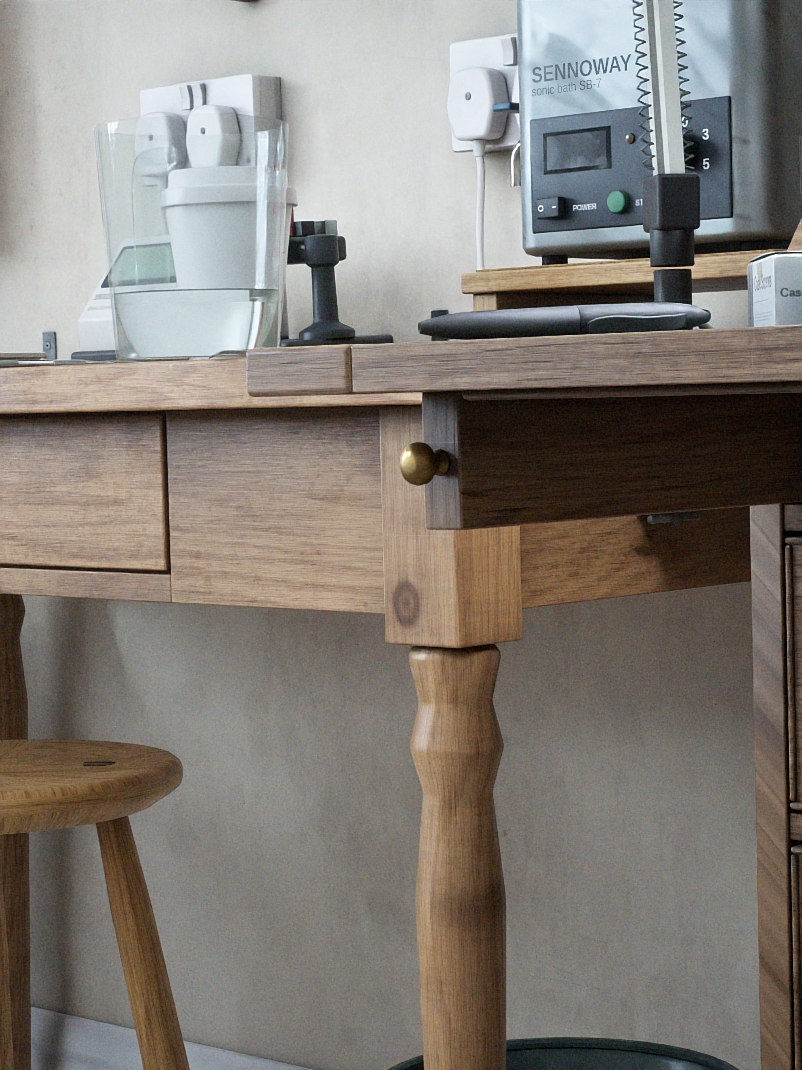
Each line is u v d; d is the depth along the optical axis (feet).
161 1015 6.454
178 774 6.346
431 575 4.558
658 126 4.948
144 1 7.697
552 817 6.799
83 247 7.952
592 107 5.571
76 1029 8.150
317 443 4.787
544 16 5.647
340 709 7.311
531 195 5.697
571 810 6.753
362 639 7.236
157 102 7.519
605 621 6.639
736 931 6.414
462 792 4.601
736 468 4.104
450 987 4.609
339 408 4.743
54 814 5.973
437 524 3.664
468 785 4.600
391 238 7.072
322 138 7.228
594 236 5.587
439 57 6.914
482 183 6.633
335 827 7.352
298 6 7.262
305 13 7.245
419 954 4.668
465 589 4.537
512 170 6.120
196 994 7.797
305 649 7.393
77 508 5.257
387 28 7.036
